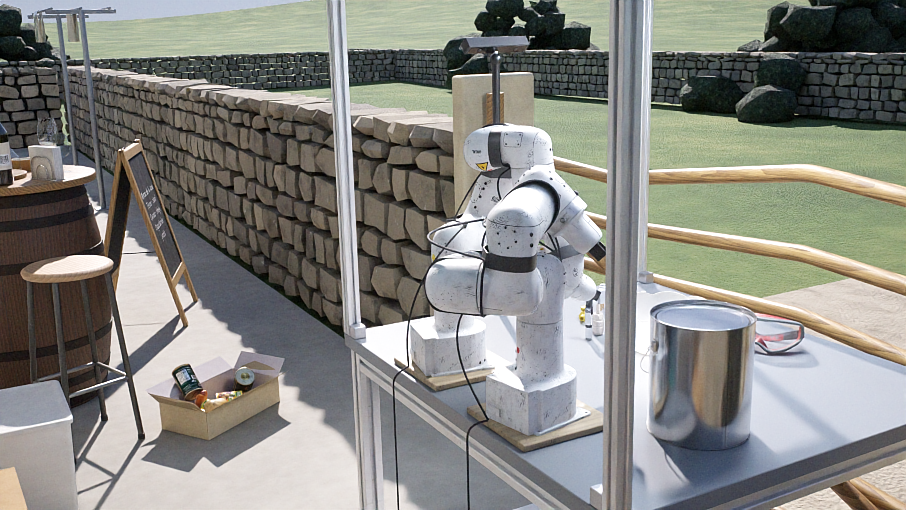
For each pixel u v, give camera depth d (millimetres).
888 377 1736
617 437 1219
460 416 1614
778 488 1418
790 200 7996
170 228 5078
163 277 5751
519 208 1283
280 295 5289
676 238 2478
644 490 1333
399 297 3950
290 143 4970
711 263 5934
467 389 1726
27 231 3473
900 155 10534
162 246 4762
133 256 6328
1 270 3441
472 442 1632
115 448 3356
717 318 1488
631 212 1158
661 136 12920
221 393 3647
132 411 3687
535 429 1501
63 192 3591
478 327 1808
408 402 1831
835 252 6143
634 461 1423
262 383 3780
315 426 3504
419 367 1804
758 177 2199
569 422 1533
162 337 4594
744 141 12143
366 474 2108
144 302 5213
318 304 4865
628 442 1230
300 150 4932
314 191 4797
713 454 1440
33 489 2807
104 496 3005
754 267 5811
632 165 1144
